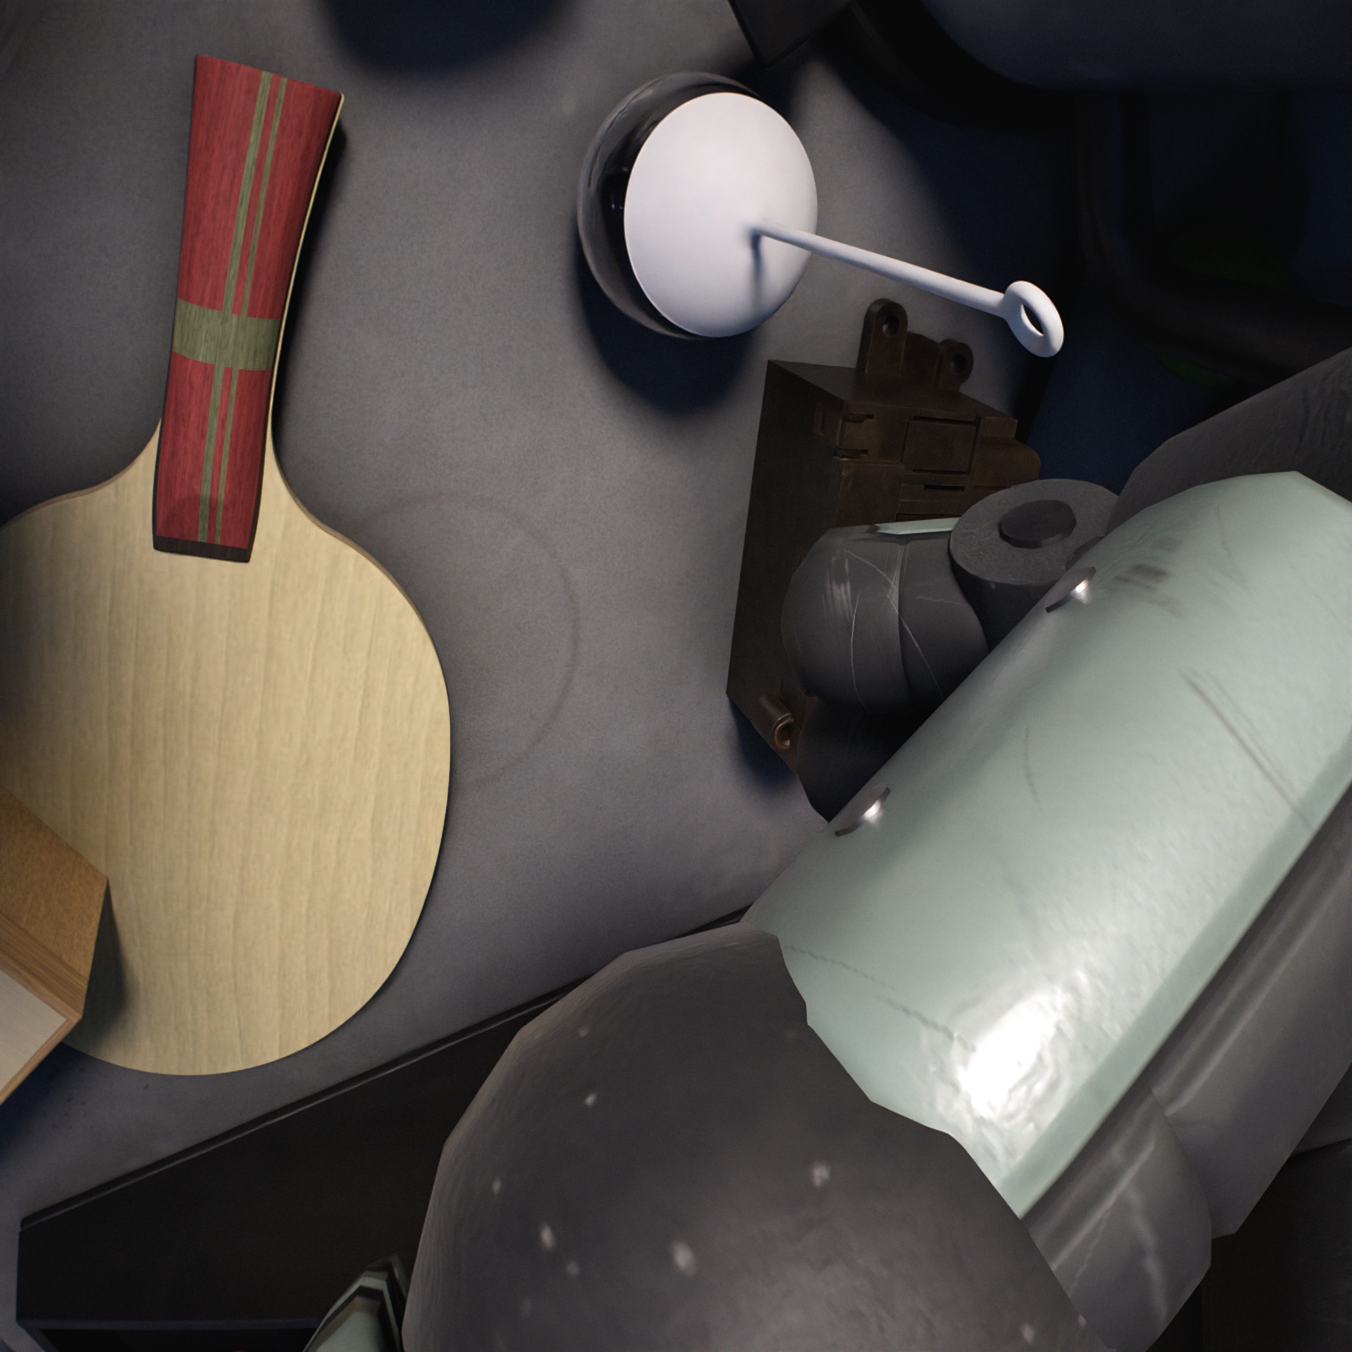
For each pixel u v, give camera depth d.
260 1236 0.285
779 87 0.258
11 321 0.182
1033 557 0.073
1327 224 0.363
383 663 0.259
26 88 0.162
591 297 0.260
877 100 0.275
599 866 0.355
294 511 0.229
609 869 0.358
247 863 0.265
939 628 0.076
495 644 0.294
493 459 0.267
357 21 0.195
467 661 0.291
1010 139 0.304
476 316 0.246
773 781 0.382
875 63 0.256
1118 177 0.255
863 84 0.270
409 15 0.201
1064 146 0.316
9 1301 0.289
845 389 0.281
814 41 0.256
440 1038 0.350
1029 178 0.316
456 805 0.311
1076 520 0.075
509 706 0.306
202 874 0.259
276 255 0.194
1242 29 0.181
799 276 0.236
